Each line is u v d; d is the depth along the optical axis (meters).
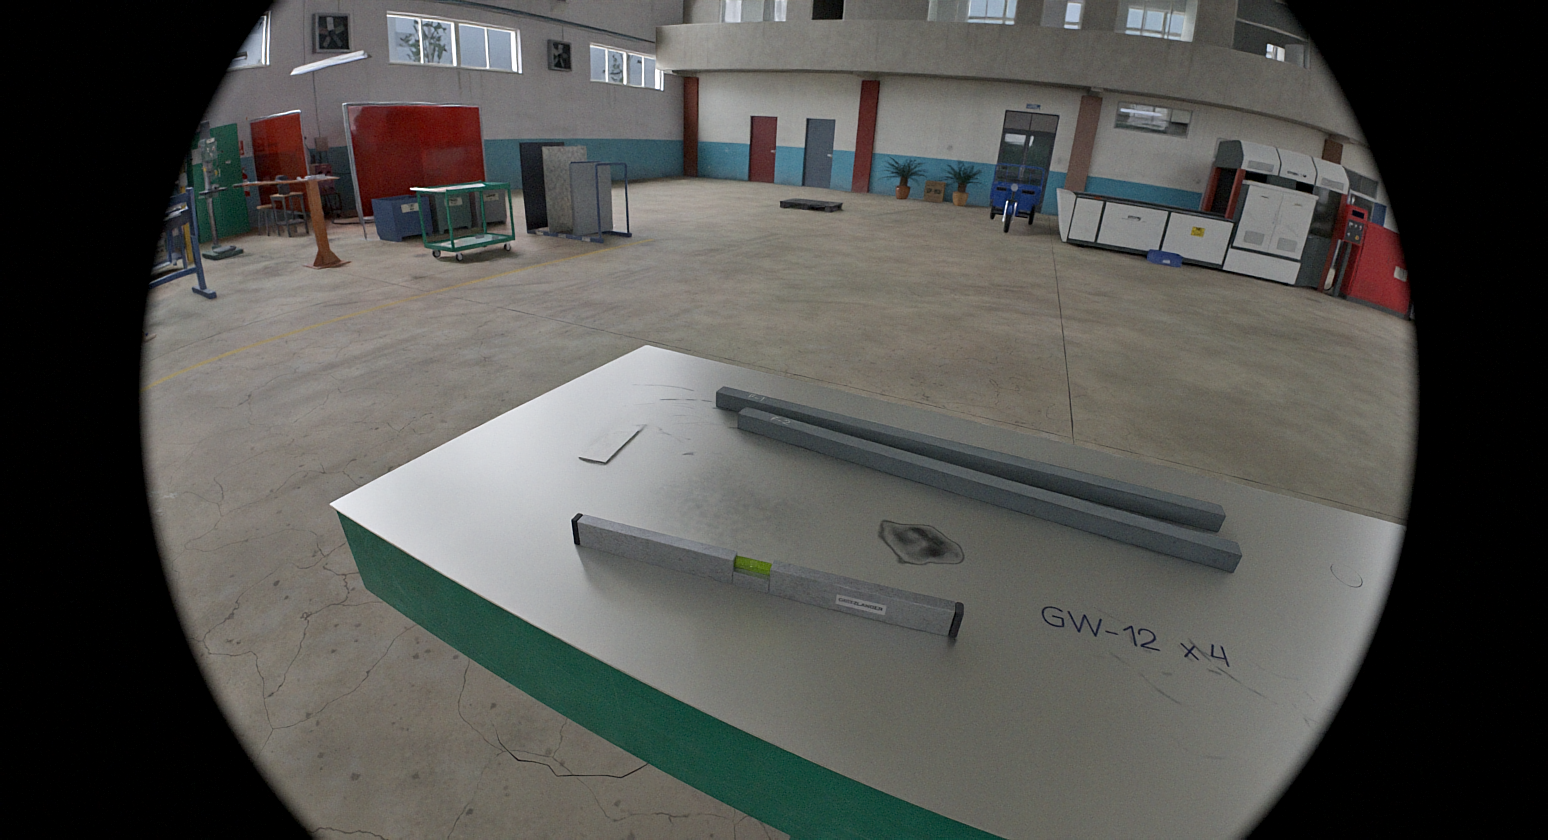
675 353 1.661
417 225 7.225
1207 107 12.788
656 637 0.725
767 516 0.974
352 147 6.661
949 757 0.591
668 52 16.704
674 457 1.132
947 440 1.182
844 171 17.400
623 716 0.727
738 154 18.631
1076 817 0.524
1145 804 0.530
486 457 1.087
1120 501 1.044
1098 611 0.801
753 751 0.629
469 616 0.816
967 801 0.544
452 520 0.905
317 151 8.970
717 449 1.170
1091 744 0.603
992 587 0.844
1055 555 0.918
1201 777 0.552
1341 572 0.870
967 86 15.072
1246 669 0.692
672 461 1.118
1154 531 0.921
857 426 1.217
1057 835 0.508
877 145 16.699
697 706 0.637
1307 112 10.676
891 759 0.588
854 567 0.870
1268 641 0.736
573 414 1.274
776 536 0.927
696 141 18.984
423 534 0.866
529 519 0.925
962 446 1.162
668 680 0.666
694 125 18.782
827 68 15.027
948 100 15.416
